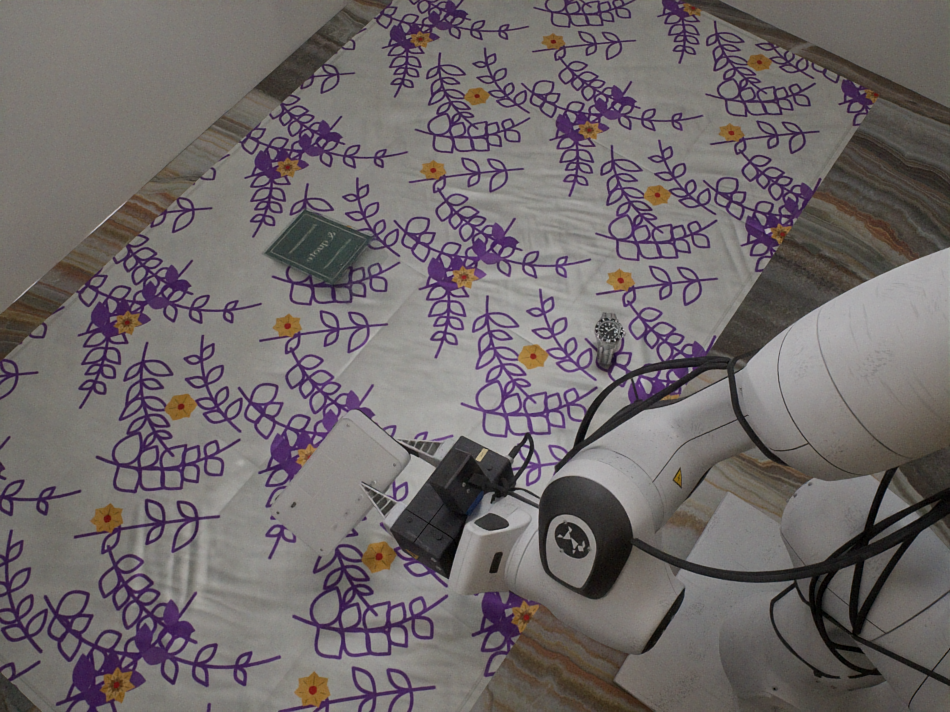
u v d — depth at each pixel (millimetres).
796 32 1461
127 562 1052
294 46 1442
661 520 683
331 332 1200
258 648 1006
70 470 1106
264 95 1404
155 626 1017
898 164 1339
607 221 1288
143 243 1269
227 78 1344
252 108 1391
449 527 778
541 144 1356
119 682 988
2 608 1026
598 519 646
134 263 1252
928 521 506
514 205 1301
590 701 980
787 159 1342
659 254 1260
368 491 856
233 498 1089
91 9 1063
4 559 1053
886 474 653
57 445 1122
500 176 1327
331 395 1155
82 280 1240
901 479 1103
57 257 1247
